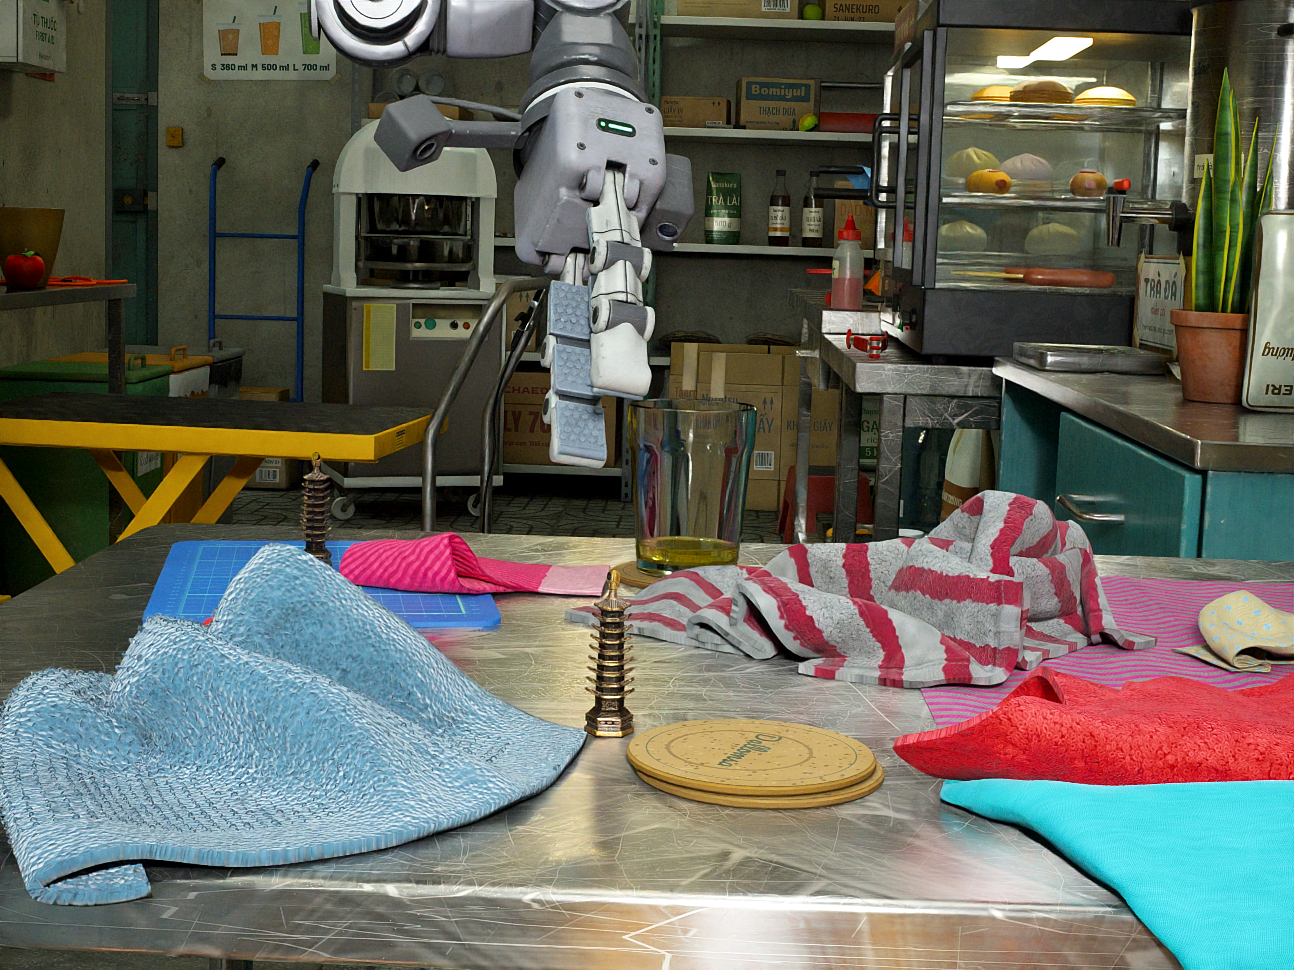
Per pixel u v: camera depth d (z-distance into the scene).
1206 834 0.561
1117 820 0.569
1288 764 0.601
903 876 0.572
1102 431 1.675
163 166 6.931
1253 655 0.888
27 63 4.308
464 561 0.986
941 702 0.790
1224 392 1.698
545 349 0.840
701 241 6.900
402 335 5.932
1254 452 1.356
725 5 6.392
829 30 6.398
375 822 0.588
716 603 0.880
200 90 6.890
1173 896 0.540
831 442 6.480
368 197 6.001
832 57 6.795
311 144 6.902
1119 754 0.602
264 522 5.881
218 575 1.013
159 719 0.636
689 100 6.588
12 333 4.638
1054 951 0.550
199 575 1.011
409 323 5.935
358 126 6.448
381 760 0.610
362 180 5.964
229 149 6.915
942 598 0.844
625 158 0.823
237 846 0.561
